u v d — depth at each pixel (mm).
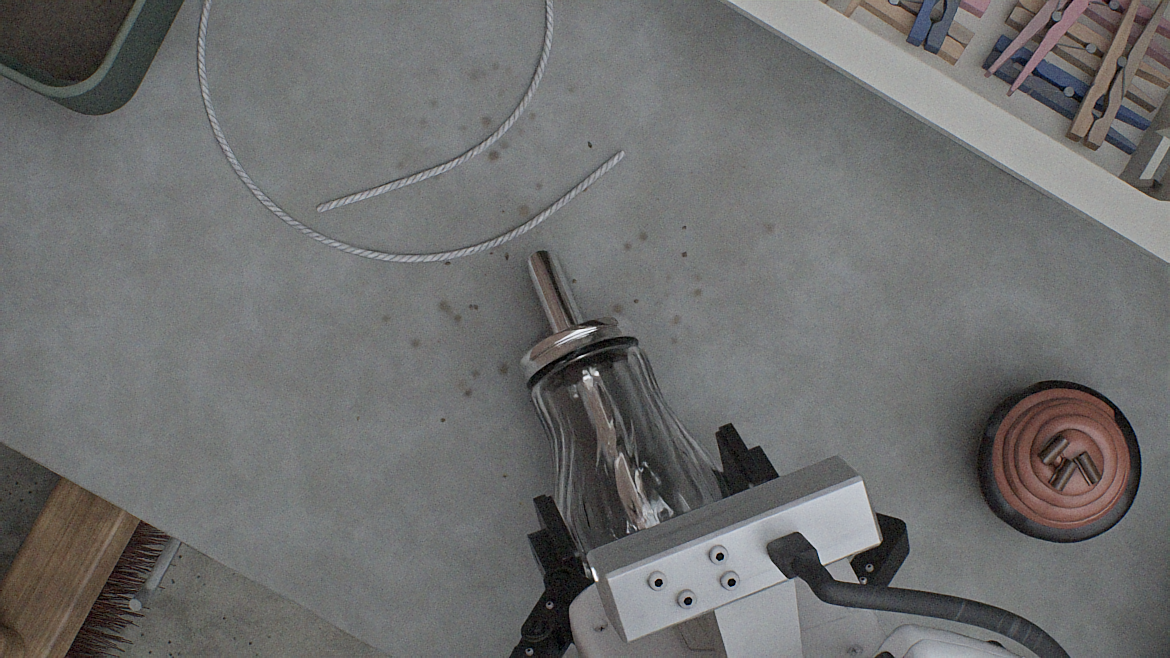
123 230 996
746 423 987
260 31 1007
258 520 981
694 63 1006
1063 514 935
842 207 999
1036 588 979
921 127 1003
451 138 1002
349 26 1008
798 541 744
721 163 1001
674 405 988
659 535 758
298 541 980
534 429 986
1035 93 991
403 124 1002
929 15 993
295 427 986
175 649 1827
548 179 1000
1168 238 897
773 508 750
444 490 983
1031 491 933
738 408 988
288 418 987
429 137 1002
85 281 993
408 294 993
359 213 997
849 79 1006
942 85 903
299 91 1004
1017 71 990
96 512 1723
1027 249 997
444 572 979
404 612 977
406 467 984
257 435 986
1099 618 978
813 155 1002
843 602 711
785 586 761
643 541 757
